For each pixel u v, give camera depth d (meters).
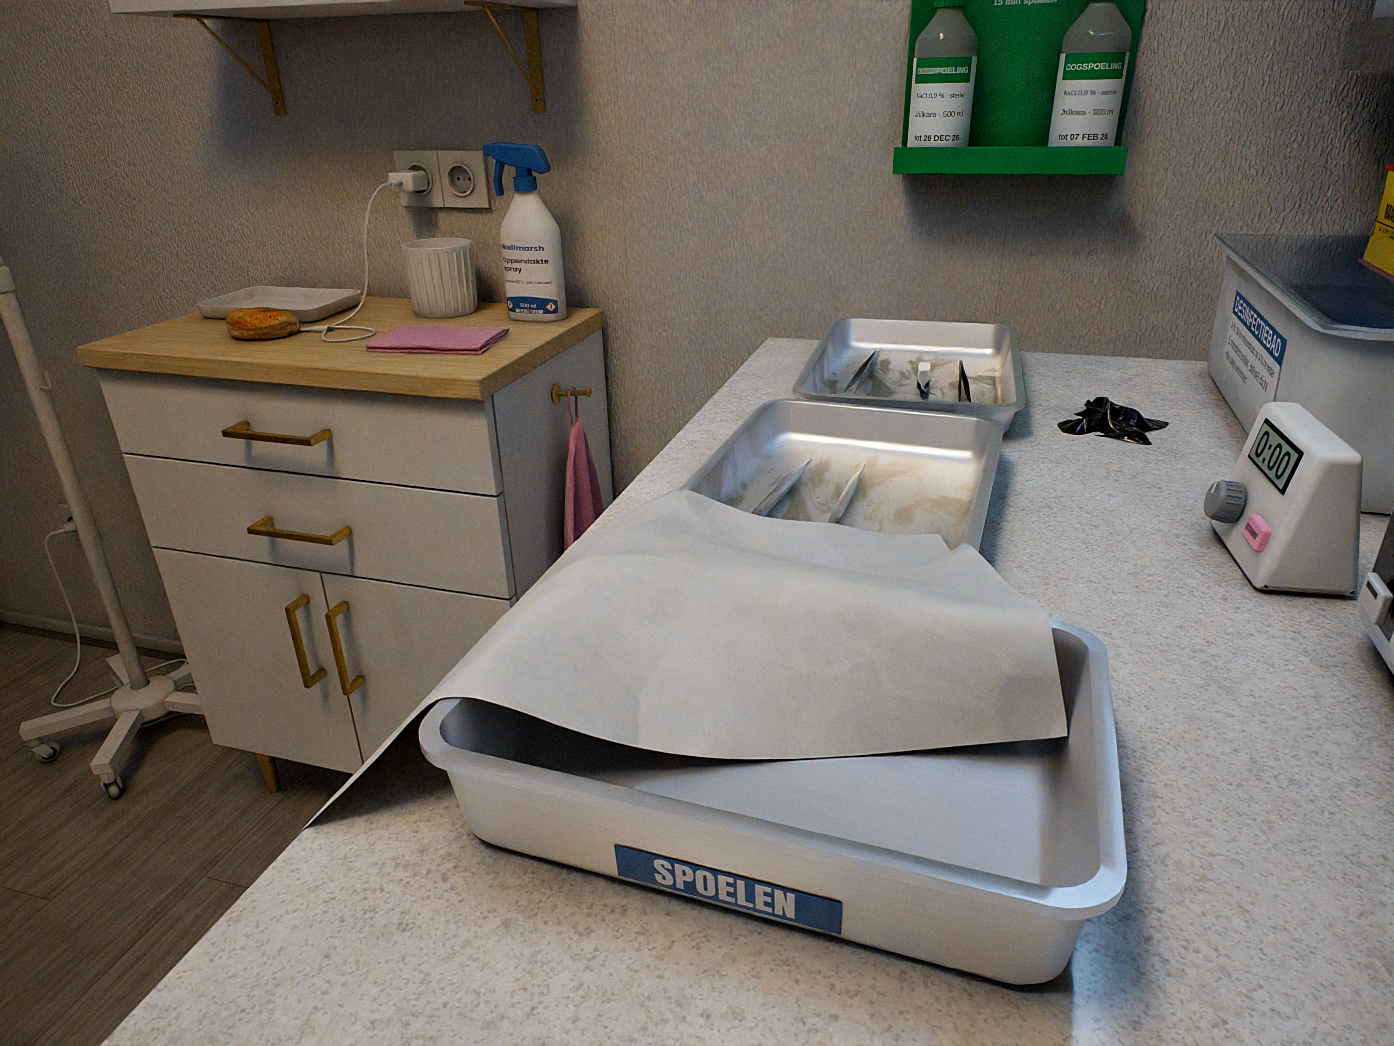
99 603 2.075
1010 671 0.338
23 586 2.131
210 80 1.446
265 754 1.518
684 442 0.647
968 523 0.497
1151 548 0.490
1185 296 1.167
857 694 0.348
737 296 1.339
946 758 0.341
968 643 0.344
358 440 1.184
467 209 1.408
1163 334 1.192
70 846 1.538
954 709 0.341
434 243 1.392
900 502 0.546
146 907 1.420
